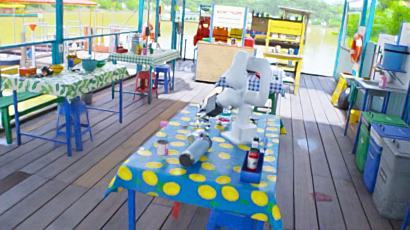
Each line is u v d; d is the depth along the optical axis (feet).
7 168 9.237
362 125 11.405
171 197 4.899
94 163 10.192
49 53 29.864
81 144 10.904
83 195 8.388
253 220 5.756
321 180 10.351
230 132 6.648
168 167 5.128
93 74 11.252
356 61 20.384
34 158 10.048
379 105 15.571
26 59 26.003
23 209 7.470
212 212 5.910
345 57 25.035
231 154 5.804
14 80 9.967
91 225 7.247
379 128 9.746
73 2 32.405
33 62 24.921
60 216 7.413
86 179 9.195
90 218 7.490
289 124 15.688
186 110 8.100
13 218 7.097
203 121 7.402
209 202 4.788
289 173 10.697
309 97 21.720
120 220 7.560
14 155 10.083
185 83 22.392
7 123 10.534
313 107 19.143
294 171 10.863
